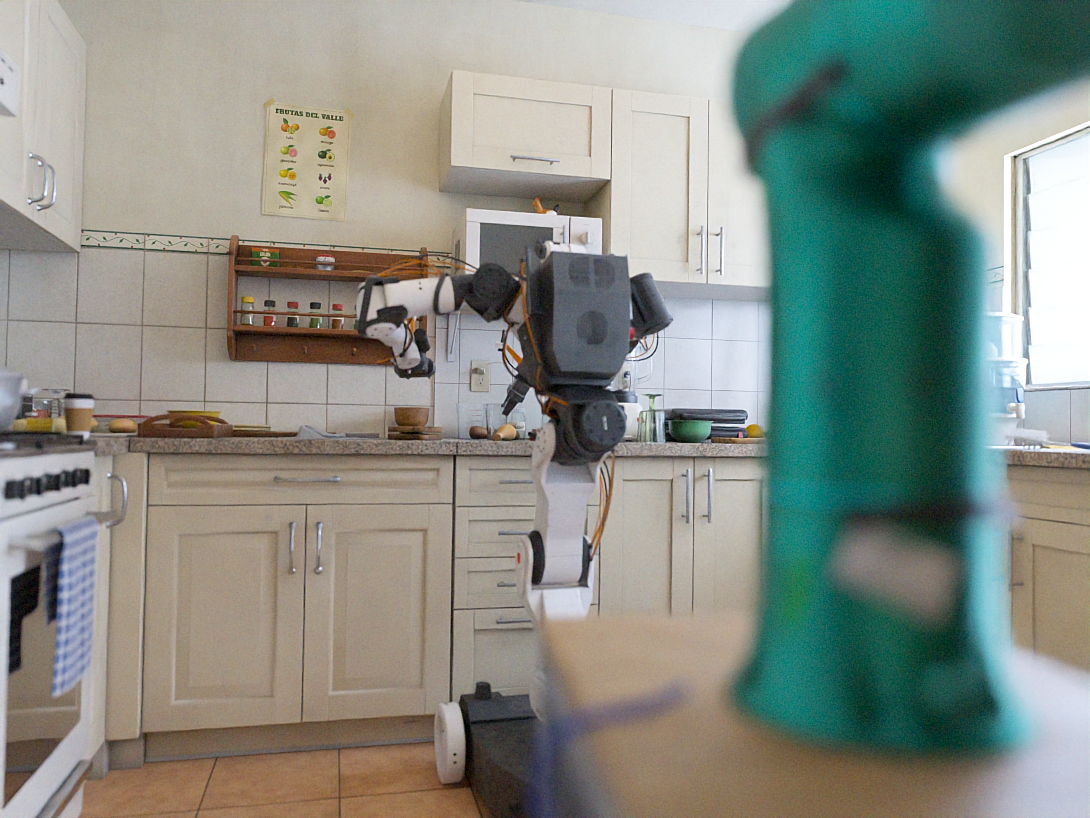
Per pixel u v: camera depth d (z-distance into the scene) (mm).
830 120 453
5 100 1859
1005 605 2390
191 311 2871
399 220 3047
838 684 416
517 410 2990
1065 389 2886
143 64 2857
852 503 422
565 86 2860
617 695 483
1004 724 408
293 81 2971
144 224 2846
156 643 2286
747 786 361
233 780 2219
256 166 2935
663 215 2941
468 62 3120
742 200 3014
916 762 390
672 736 419
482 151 2787
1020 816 337
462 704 2275
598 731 425
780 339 457
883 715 403
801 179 456
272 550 2368
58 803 1661
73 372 2781
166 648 2291
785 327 453
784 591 447
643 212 2924
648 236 2926
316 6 2996
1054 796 356
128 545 2242
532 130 2837
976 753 394
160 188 2860
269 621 2361
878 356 419
